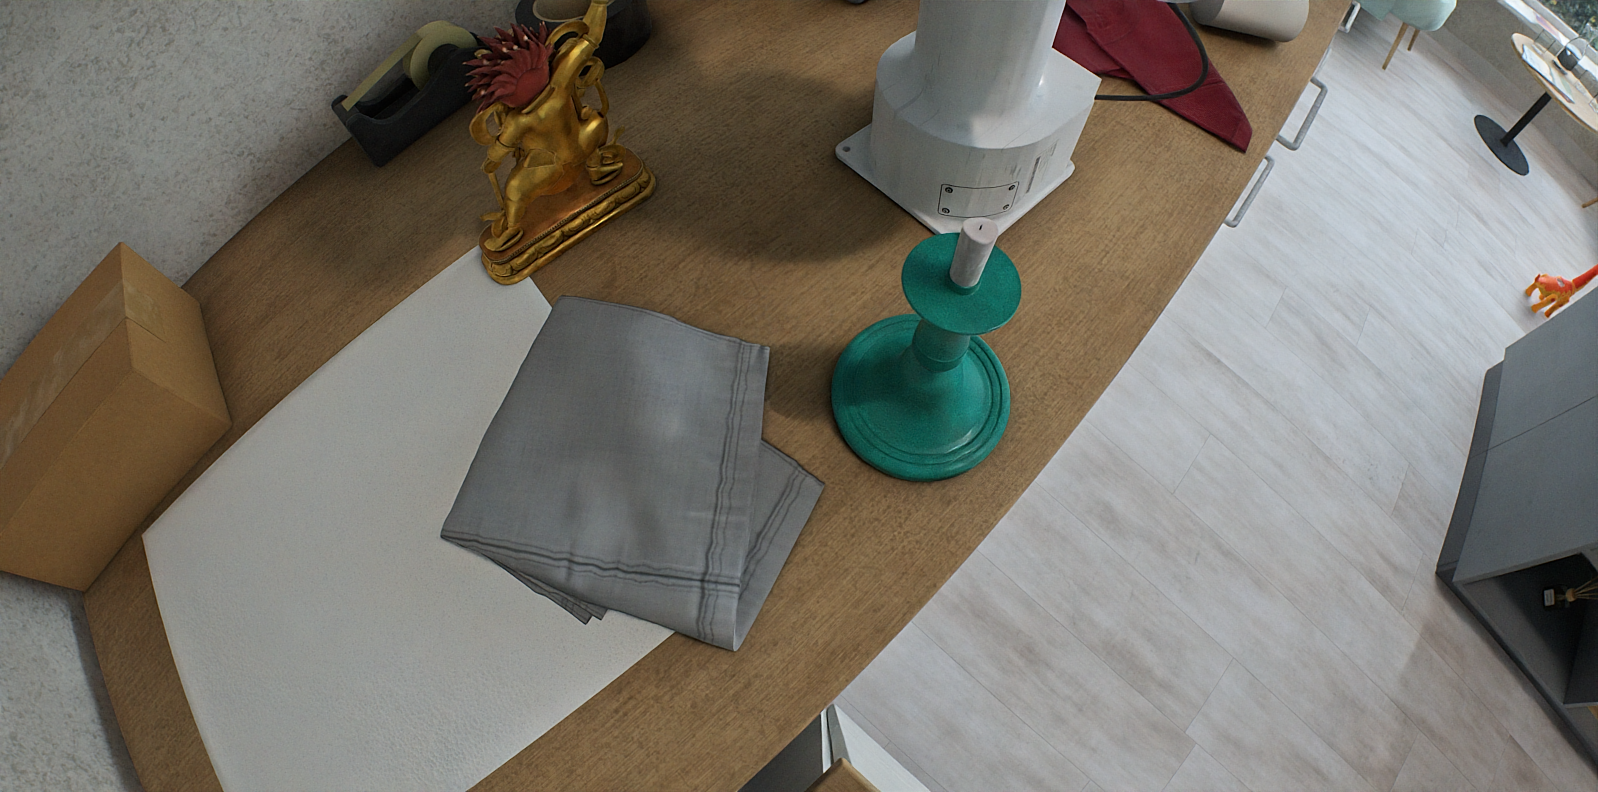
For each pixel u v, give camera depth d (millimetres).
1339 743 947
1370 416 1271
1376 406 1282
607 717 285
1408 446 1229
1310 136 1712
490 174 345
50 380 265
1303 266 1472
